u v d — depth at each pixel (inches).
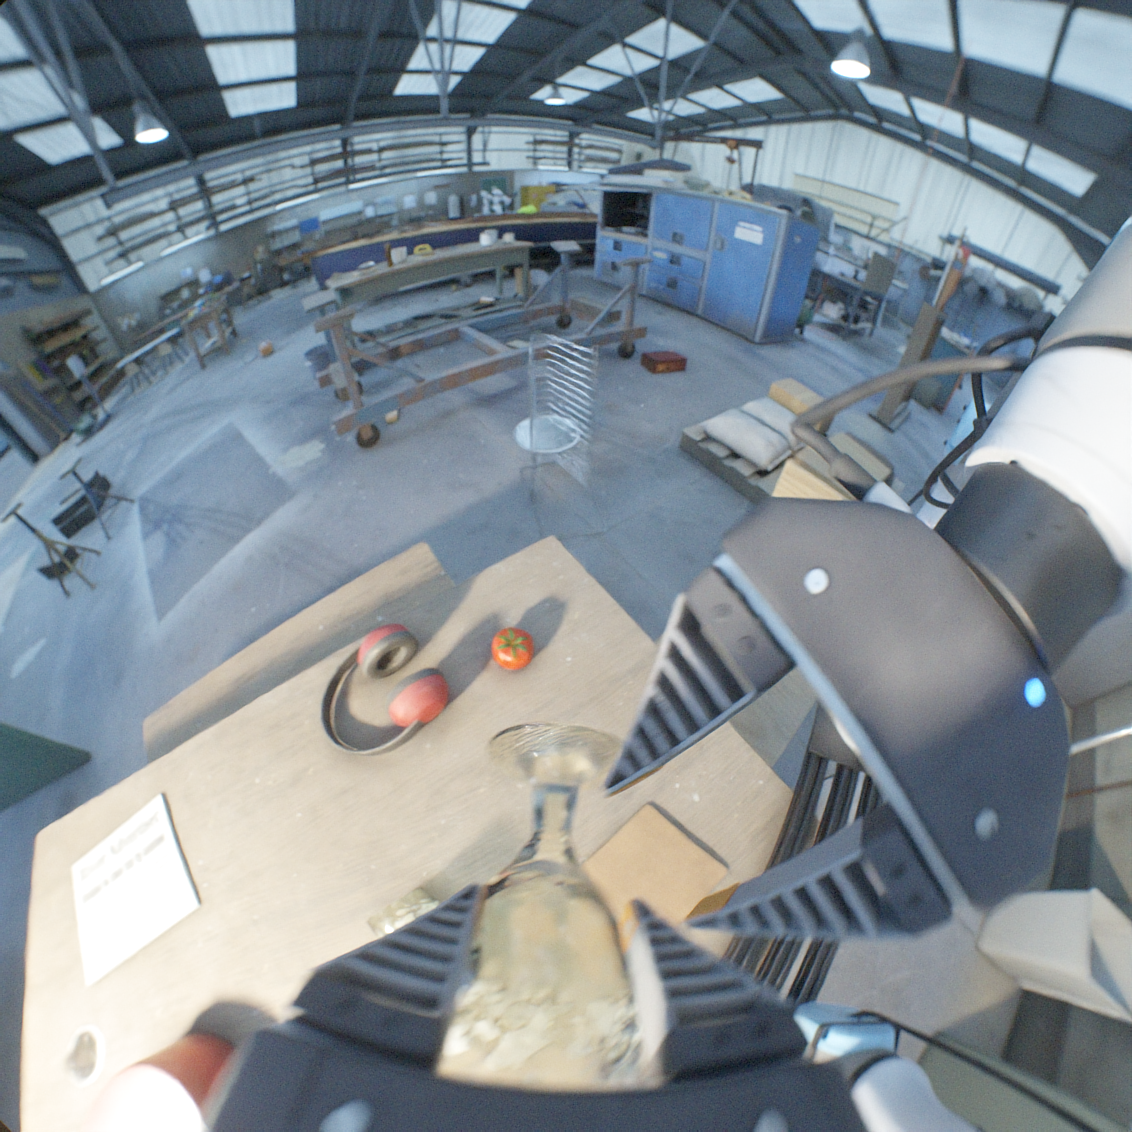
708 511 71.58
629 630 23.48
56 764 25.42
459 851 15.46
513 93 224.41
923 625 2.60
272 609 55.35
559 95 180.07
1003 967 16.46
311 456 80.80
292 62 95.04
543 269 202.71
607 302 153.44
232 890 11.35
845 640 3.10
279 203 210.94
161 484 77.97
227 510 69.97
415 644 20.87
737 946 11.45
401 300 165.90
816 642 3.28
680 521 69.68
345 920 12.09
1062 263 119.84
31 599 47.61
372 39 93.85
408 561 40.13
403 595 37.55
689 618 4.92
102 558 59.36
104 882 8.45
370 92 162.09
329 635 34.29
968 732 2.07
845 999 21.17
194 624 51.69
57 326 105.23
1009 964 15.66
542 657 22.27
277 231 248.63
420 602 37.16
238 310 255.24
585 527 68.01
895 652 2.74
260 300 257.67
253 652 32.19
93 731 34.00
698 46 137.82
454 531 66.72
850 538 3.23
